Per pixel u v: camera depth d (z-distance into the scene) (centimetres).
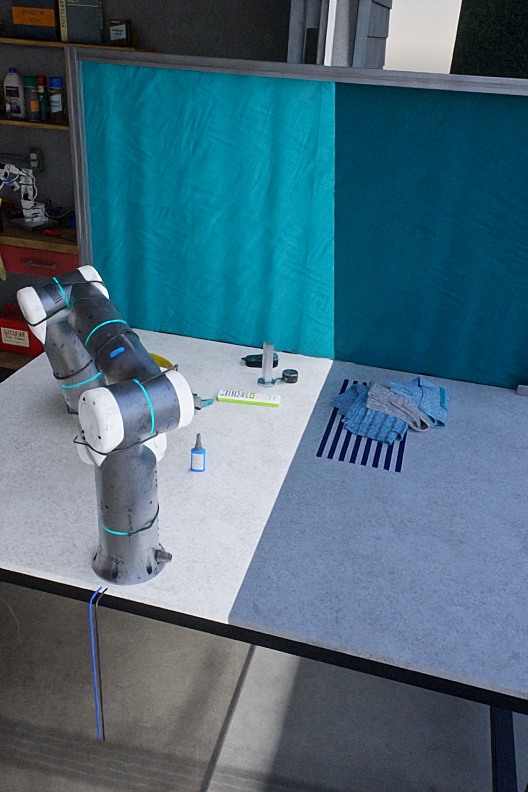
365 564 154.4
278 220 234.4
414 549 160.0
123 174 243.0
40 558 150.3
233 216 238.7
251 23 322.2
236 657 230.4
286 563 153.2
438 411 212.1
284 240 237.2
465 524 169.4
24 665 223.0
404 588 148.4
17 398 212.7
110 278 260.9
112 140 238.1
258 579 148.2
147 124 232.5
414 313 236.2
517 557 159.6
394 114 211.6
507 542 164.2
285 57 324.7
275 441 198.8
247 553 155.4
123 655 228.5
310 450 195.5
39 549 152.8
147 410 131.0
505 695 129.5
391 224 225.4
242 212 237.0
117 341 141.6
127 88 229.6
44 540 155.5
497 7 400.6
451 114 207.2
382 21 291.4
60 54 350.4
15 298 420.0
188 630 239.5
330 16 228.4
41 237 336.6
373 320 240.7
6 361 372.6
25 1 331.9
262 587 146.2
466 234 221.0
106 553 144.1
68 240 334.8
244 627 138.3
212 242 244.5
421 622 140.0
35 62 355.3
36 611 243.4
